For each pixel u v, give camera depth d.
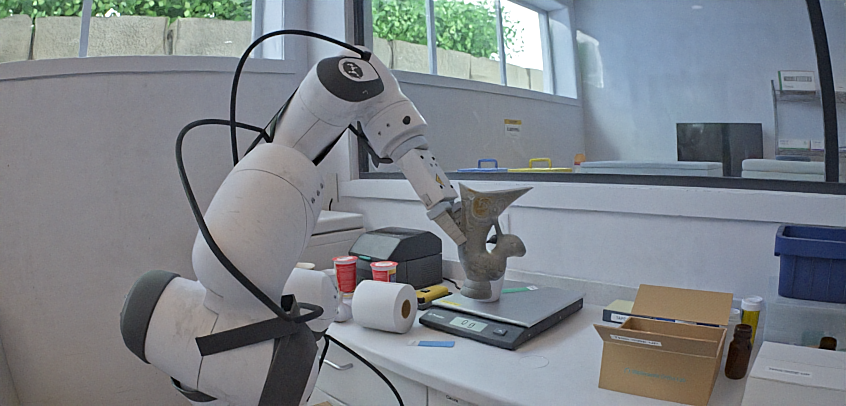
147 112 1.577
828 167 0.691
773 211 0.784
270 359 0.425
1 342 1.158
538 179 1.300
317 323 0.751
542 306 1.024
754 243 0.833
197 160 1.732
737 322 0.707
